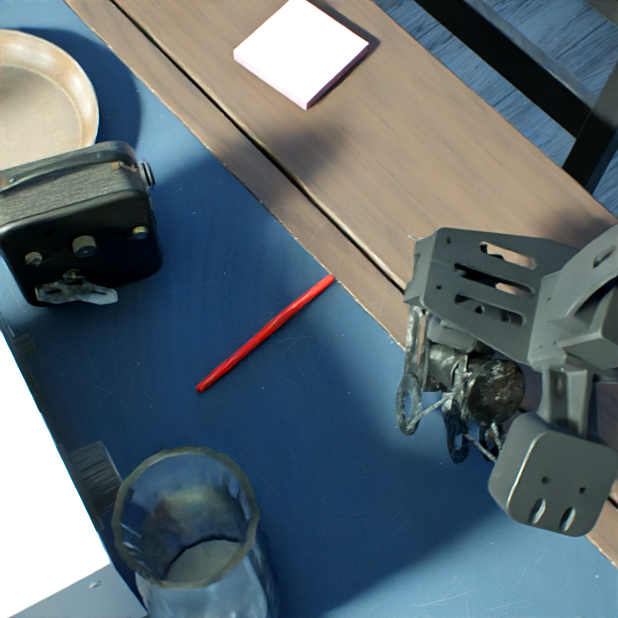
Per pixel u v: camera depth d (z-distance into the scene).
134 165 0.678
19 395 0.574
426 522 0.699
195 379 0.740
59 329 0.755
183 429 0.724
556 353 0.505
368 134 0.827
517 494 0.488
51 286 0.715
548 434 0.483
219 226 0.791
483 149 0.822
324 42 0.851
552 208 0.800
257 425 0.726
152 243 0.729
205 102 0.838
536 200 0.803
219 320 0.759
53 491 0.551
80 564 0.536
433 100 0.841
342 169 0.813
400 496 0.706
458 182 0.809
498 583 0.683
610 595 0.680
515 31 0.969
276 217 0.795
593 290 0.462
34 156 0.809
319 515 0.700
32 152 0.811
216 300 0.765
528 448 0.484
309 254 0.782
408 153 0.820
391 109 0.837
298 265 0.778
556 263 0.543
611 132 0.919
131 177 0.677
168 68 0.851
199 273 0.774
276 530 0.696
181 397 0.734
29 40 0.832
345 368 0.744
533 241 0.541
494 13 0.978
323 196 0.803
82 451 0.625
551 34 1.829
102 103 0.837
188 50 0.859
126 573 0.683
